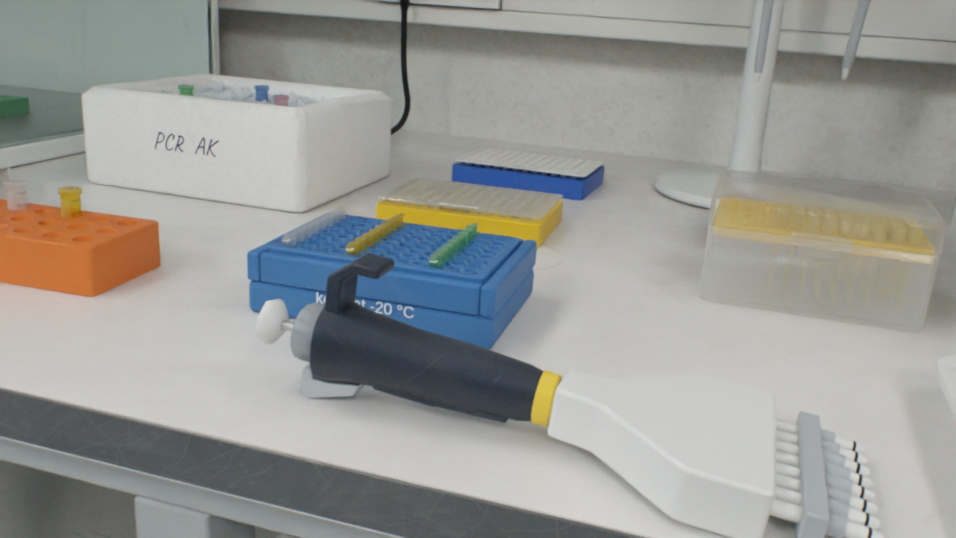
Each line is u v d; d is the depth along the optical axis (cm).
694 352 45.1
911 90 90.4
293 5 102.5
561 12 93.4
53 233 48.9
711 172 84.9
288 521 37.8
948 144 90.7
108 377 38.2
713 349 45.6
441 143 100.9
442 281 43.0
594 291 53.4
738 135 80.1
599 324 48.1
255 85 77.0
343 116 70.6
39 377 37.8
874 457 35.5
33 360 39.4
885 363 45.2
